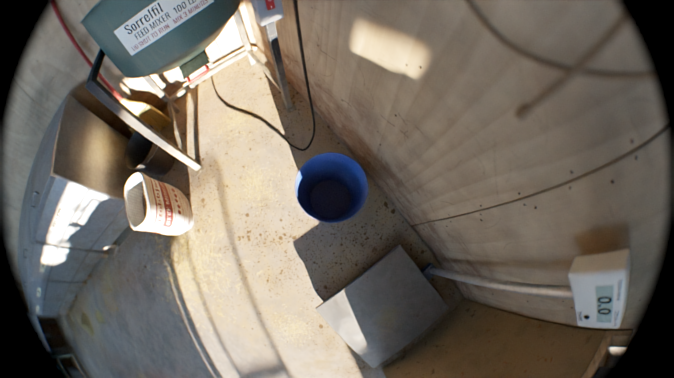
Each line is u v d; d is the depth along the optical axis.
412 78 0.432
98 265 0.747
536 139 0.243
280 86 0.976
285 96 1.046
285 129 1.119
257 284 0.869
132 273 0.793
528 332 0.358
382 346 0.727
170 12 0.318
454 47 0.286
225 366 0.693
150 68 0.431
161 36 0.361
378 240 0.962
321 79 0.833
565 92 0.151
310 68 0.847
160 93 0.909
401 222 0.993
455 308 0.850
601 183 0.134
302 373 0.725
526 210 0.331
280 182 1.028
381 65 0.488
